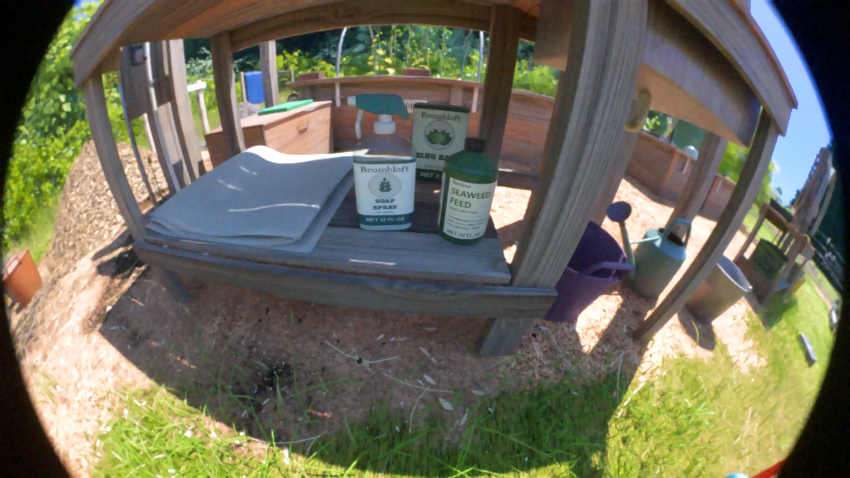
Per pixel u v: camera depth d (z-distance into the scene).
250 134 0.854
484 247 0.439
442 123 0.554
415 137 0.584
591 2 0.134
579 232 0.318
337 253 0.399
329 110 1.497
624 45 0.155
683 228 0.705
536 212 0.317
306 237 0.424
